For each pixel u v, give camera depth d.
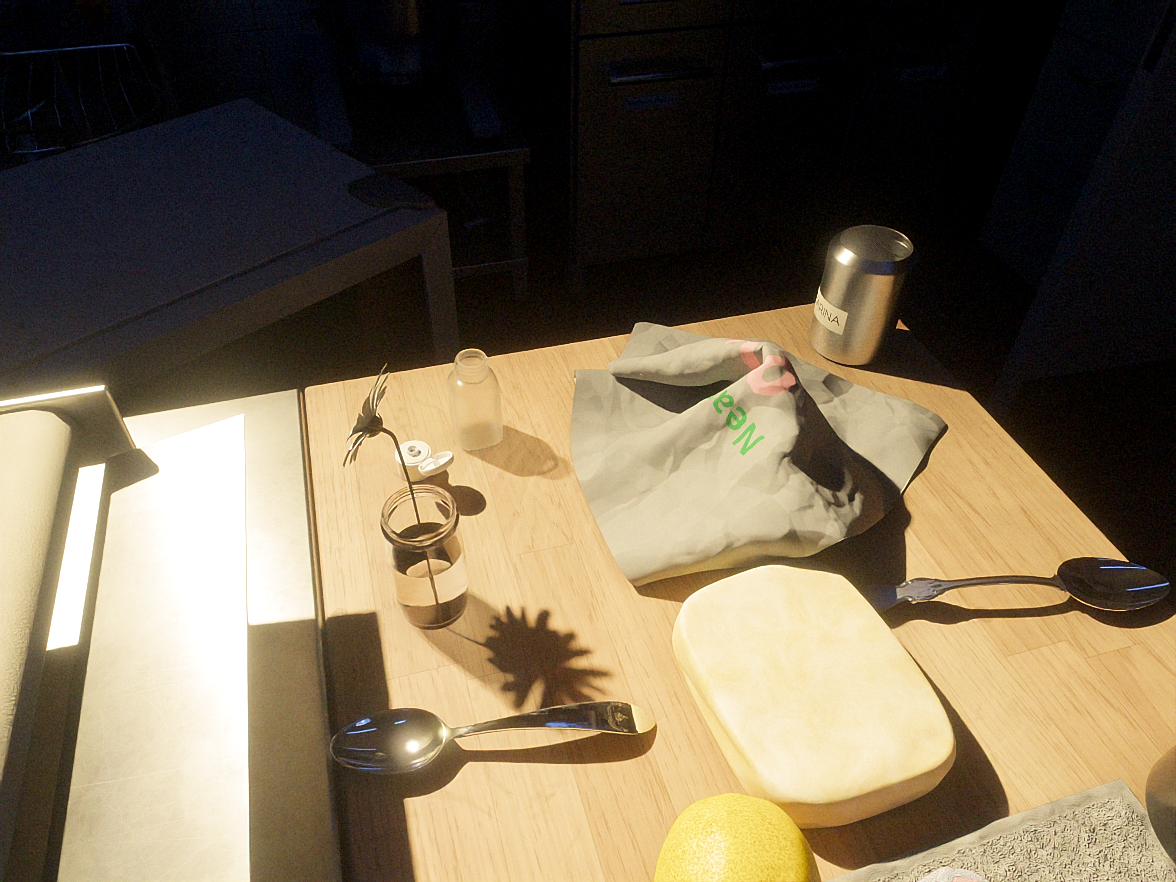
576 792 0.455
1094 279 1.513
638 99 1.973
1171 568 1.710
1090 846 0.434
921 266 2.512
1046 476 0.629
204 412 0.669
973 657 0.518
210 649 0.395
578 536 0.583
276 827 0.440
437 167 1.973
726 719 0.453
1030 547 0.580
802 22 1.960
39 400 0.468
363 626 0.528
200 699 0.378
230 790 0.346
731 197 2.224
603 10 1.819
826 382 0.699
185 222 0.965
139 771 0.359
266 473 0.622
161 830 0.339
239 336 0.876
